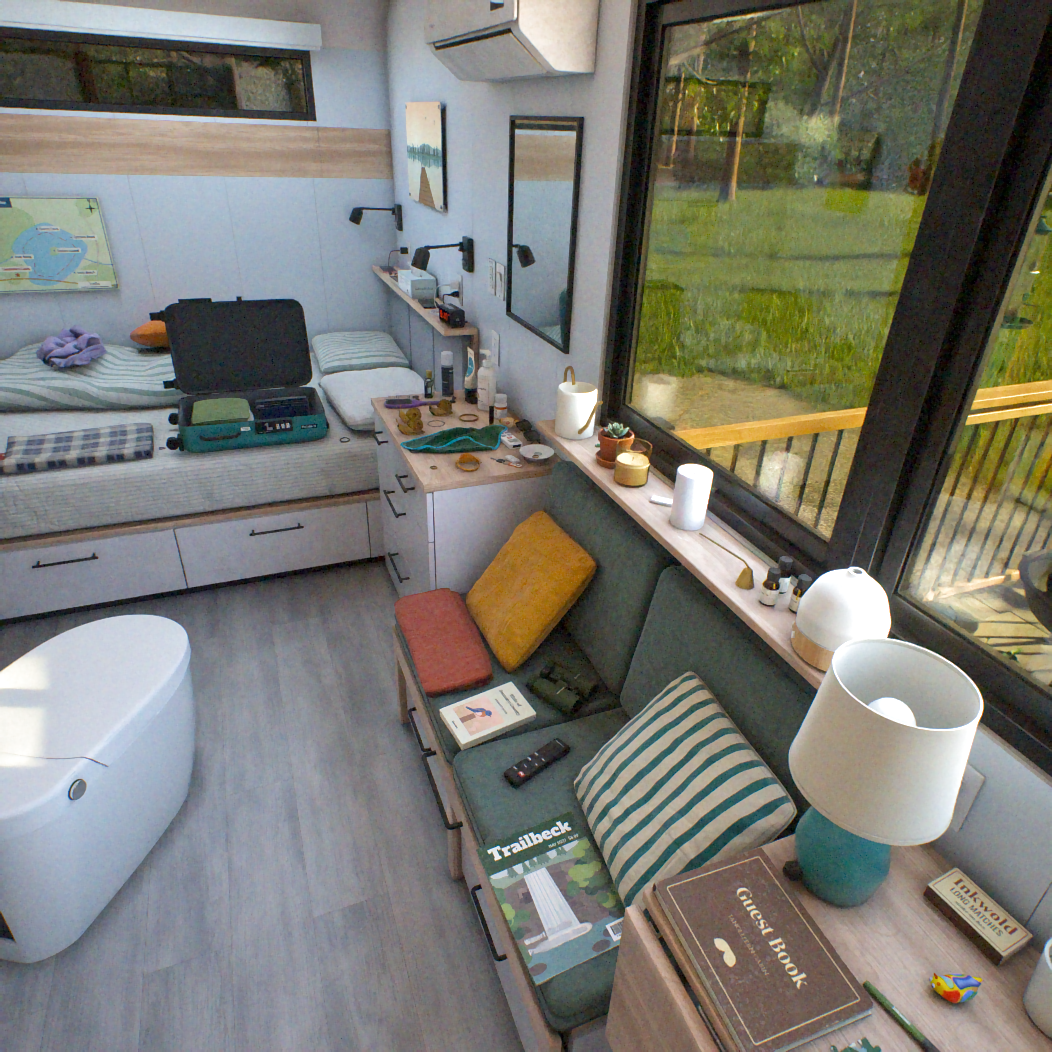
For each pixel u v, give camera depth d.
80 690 1.733
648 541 1.679
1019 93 0.842
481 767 1.581
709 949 0.932
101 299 3.430
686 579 1.546
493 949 1.445
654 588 1.641
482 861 1.381
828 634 1.063
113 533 2.599
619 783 1.392
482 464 2.147
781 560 1.254
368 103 3.463
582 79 1.736
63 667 1.809
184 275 3.511
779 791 1.212
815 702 0.931
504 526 2.182
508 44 1.685
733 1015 0.864
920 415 1.033
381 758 2.175
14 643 2.578
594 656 1.846
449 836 1.777
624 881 1.291
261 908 1.755
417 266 2.561
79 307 3.412
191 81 22.976
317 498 2.860
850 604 1.045
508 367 2.519
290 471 2.742
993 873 1.017
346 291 3.826
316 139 3.452
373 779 2.105
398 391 2.970
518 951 1.320
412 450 2.219
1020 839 0.970
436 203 2.949
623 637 1.723
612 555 1.768
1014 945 0.947
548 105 1.924
